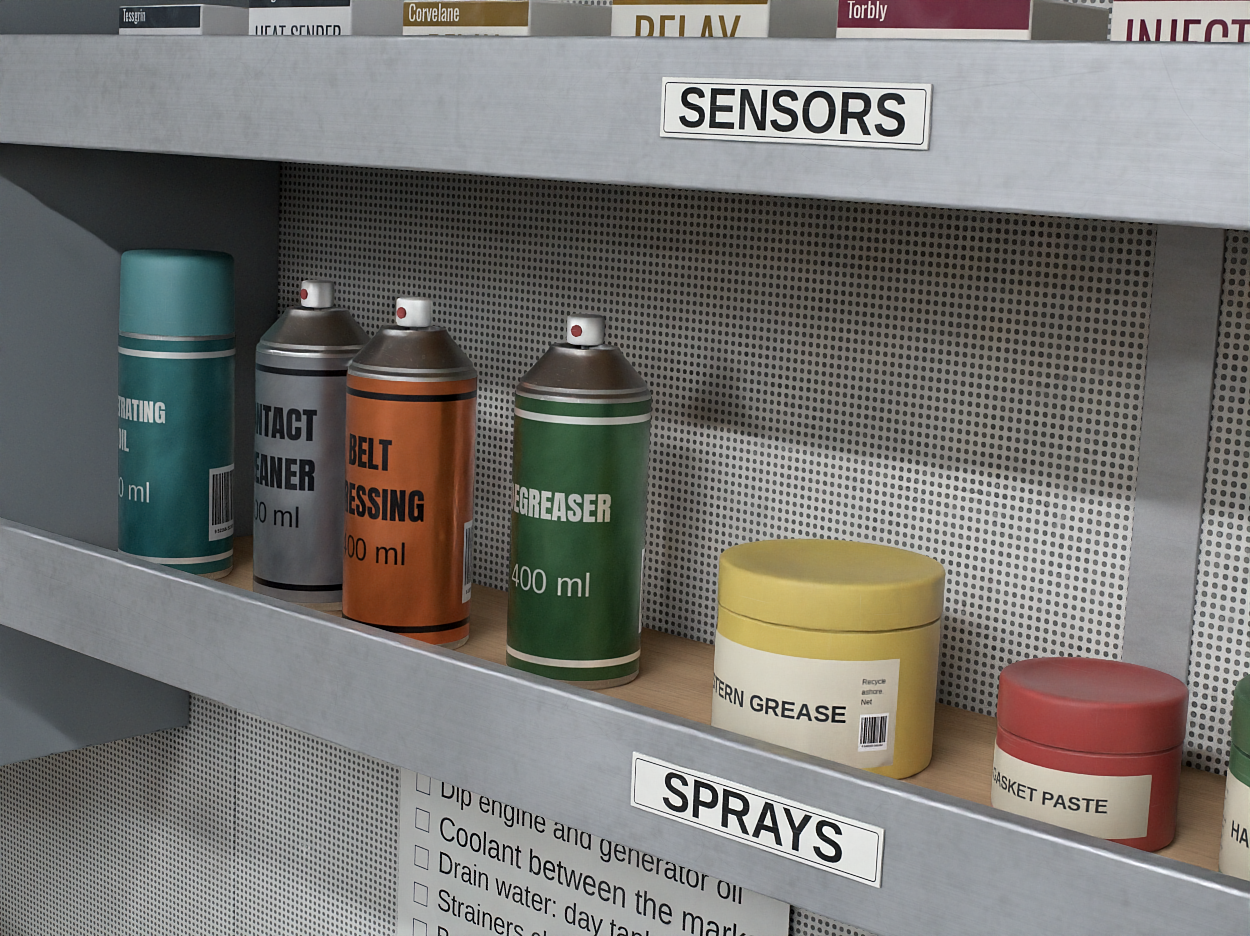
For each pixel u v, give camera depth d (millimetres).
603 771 834
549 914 1193
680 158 777
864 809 747
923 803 730
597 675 997
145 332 1159
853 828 749
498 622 1124
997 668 979
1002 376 962
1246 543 888
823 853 760
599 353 986
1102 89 657
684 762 804
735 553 907
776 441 1056
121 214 1221
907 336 996
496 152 843
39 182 1178
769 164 749
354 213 1259
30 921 1592
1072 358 937
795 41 737
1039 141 674
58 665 1339
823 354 1031
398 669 913
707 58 764
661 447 1109
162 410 1163
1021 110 677
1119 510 928
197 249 1264
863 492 1022
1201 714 909
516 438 997
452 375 1034
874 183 719
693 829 804
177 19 1115
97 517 1238
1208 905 658
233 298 1185
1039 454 953
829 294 1025
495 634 1097
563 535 984
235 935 1411
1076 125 664
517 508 999
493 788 879
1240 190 629
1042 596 959
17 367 1184
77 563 1078
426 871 1263
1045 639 960
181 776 1436
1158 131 645
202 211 1263
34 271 1183
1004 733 814
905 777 881
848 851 752
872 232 1004
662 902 1132
